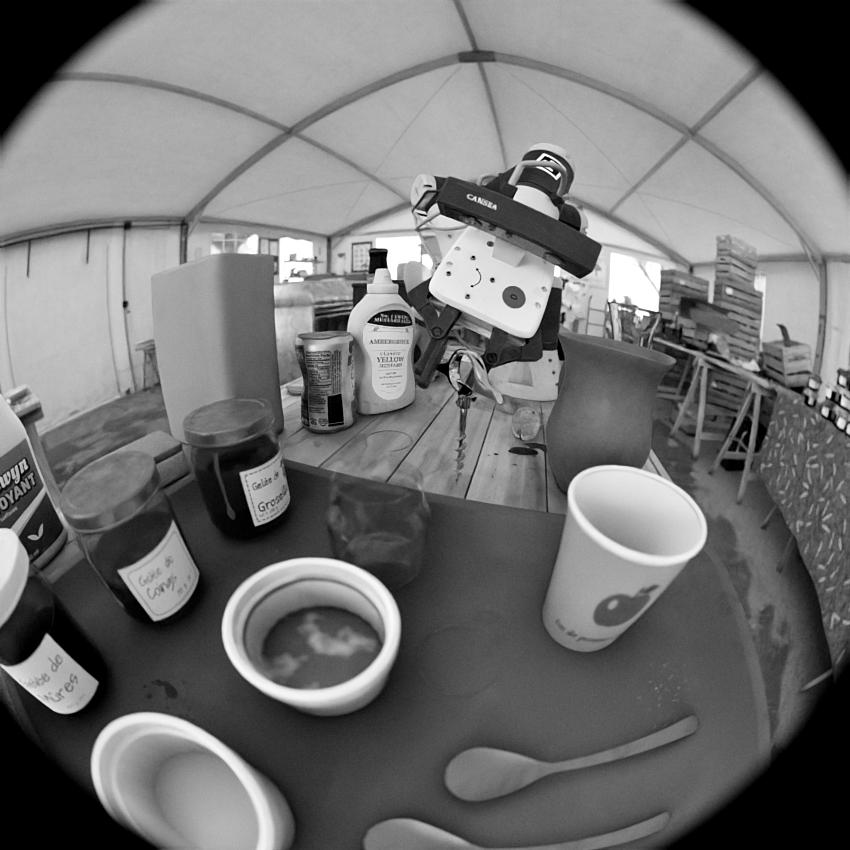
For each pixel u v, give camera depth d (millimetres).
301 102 1907
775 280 1859
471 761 73
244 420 184
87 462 1516
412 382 463
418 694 111
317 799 53
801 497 608
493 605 162
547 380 501
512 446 358
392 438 372
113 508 92
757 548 865
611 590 100
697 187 1926
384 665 93
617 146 2237
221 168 2485
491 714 98
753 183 1024
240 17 513
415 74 1760
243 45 835
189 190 2563
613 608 102
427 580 182
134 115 911
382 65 1624
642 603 97
